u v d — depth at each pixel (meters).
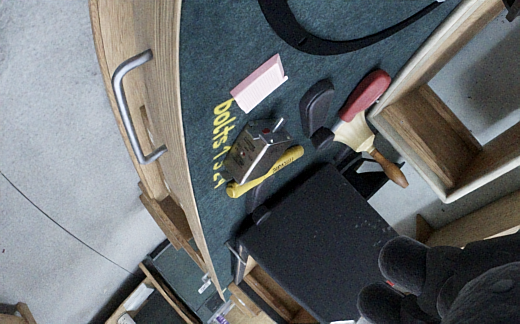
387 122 0.546
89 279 1.119
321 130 0.337
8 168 0.258
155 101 0.182
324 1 0.140
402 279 0.079
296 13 0.132
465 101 0.712
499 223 0.725
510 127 0.629
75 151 0.589
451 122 0.649
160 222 1.303
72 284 0.936
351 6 0.167
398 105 0.581
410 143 0.553
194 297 1.975
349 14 0.175
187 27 0.079
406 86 0.509
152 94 0.177
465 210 0.966
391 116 0.532
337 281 0.473
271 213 0.443
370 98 0.346
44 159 0.434
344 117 0.376
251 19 0.108
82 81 0.444
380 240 0.550
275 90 0.196
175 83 0.106
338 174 0.543
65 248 0.768
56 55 0.275
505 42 0.555
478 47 0.595
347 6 0.163
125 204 1.155
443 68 0.677
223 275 0.667
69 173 0.609
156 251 1.913
